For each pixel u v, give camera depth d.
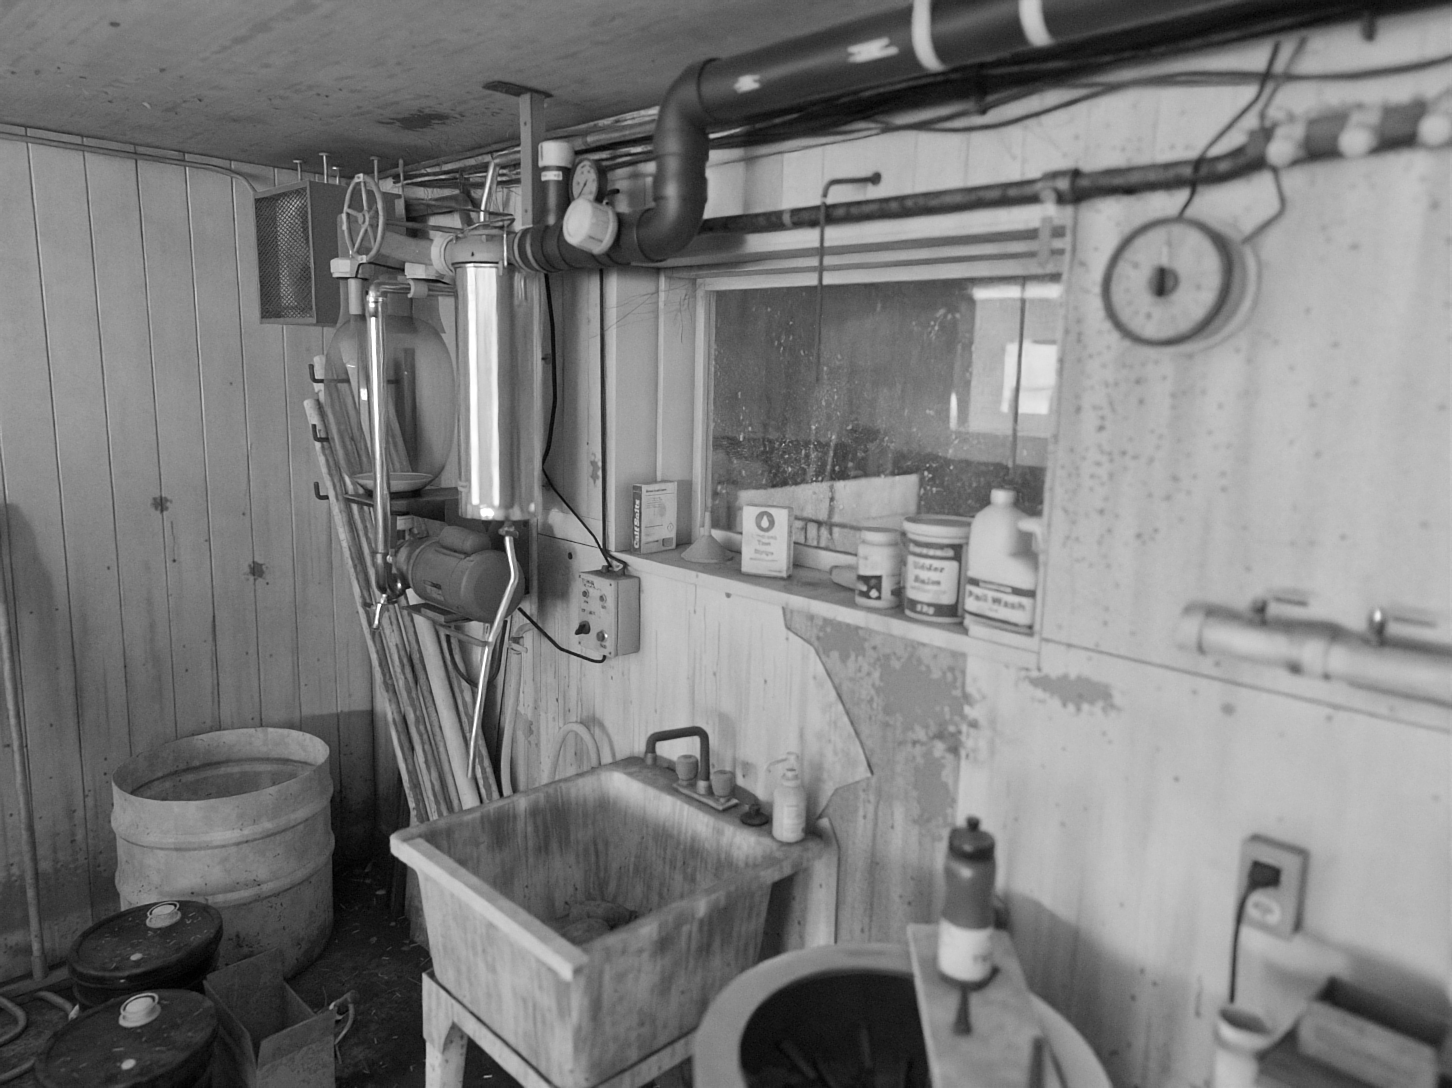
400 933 3.095
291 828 2.773
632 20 1.639
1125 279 1.412
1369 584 1.317
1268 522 1.394
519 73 1.962
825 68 1.485
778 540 2.173
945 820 1.833
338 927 3.121
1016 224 1.611
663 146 1.755
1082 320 1.552
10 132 2.597
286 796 2.749
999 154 1.624
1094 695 1.597
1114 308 1.426
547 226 2.055
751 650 2.136
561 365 2.519
